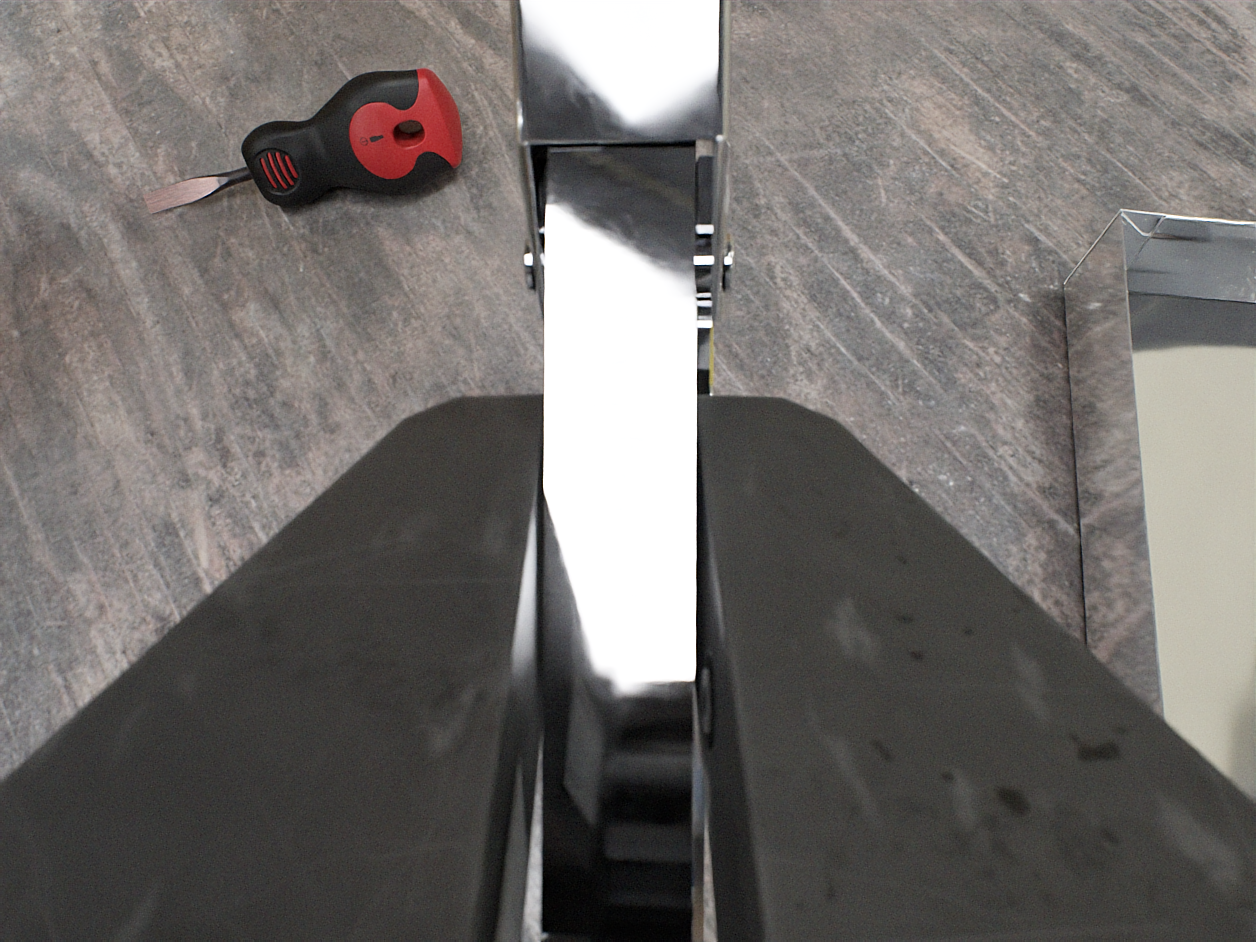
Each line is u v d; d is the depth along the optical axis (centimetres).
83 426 28.0
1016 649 6.9
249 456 27.4
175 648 6.9
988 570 7.7
